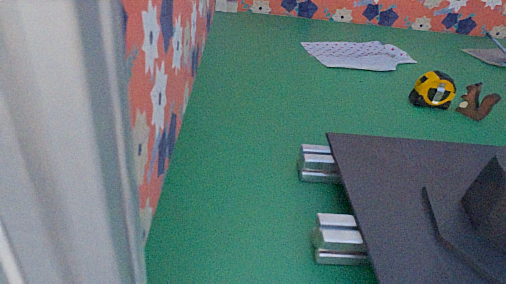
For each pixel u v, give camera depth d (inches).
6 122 4.20
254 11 51.69
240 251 15.38
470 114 29.17
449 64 40.89
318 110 27.50
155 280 13.77
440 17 52.76
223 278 14.17
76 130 4.25
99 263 5.64
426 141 21.58
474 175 18.42
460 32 54.08
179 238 15.61
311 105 28.10
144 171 13.97
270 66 34.27
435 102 29.43
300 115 26.49
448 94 29.30
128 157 5.94
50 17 3.52
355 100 29.79
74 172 4.61
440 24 53.34
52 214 5.45
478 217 14.81
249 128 24.12
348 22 52.81
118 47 4.99
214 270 14.44
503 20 53.21
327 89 31.09
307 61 36.58
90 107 4.16
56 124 4.20
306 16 52.25
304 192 19.13
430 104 29.86
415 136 25.68
